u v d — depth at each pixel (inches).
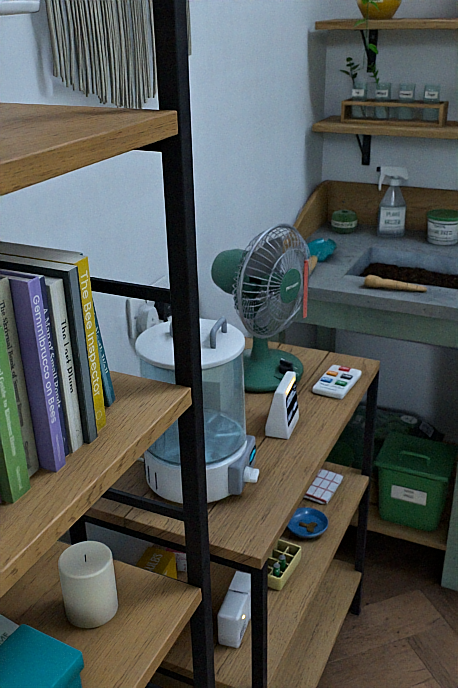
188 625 56.15
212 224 67.49
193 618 41.25
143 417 32.00
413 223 91.29
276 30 73.47
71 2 42.95
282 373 63.82
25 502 26.78
